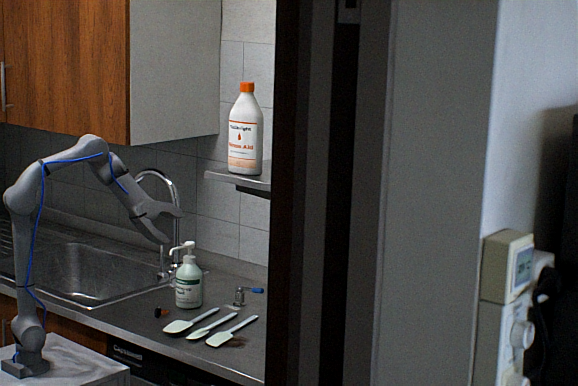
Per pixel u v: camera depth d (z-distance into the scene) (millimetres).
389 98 1172
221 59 2919
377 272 1216
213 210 3040
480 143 1111
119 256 3171
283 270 1329
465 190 1133
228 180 2454
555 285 1175
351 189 1222
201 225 3086
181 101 2814
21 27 2896
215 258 3046
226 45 2897
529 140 1193
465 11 1098
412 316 1210
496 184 1136
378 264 1215
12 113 2993
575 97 1295
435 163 1154
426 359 1206
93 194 3425
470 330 1158
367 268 1223
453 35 1112
